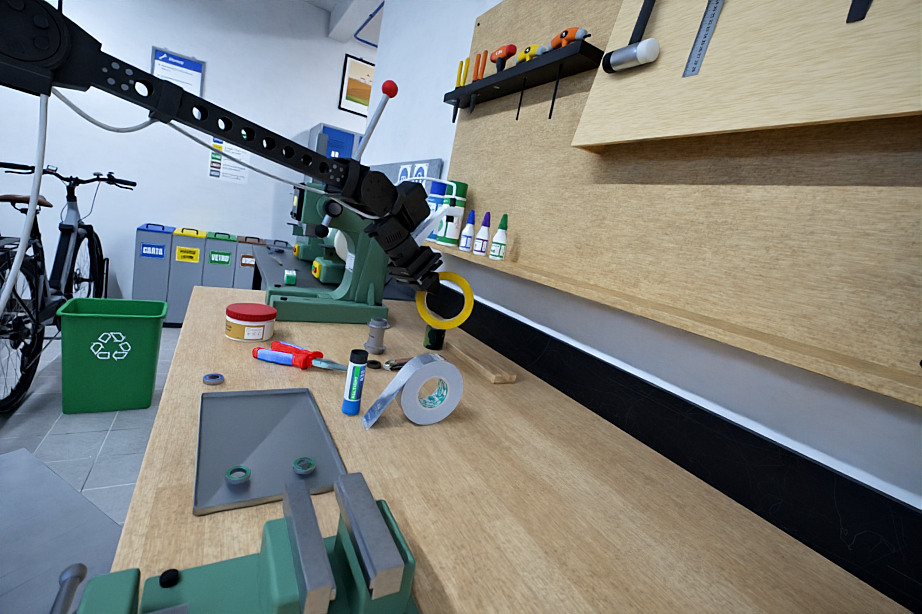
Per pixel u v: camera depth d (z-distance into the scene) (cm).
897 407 45.1
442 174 144.4
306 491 31.5
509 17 112.9
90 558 45.3
